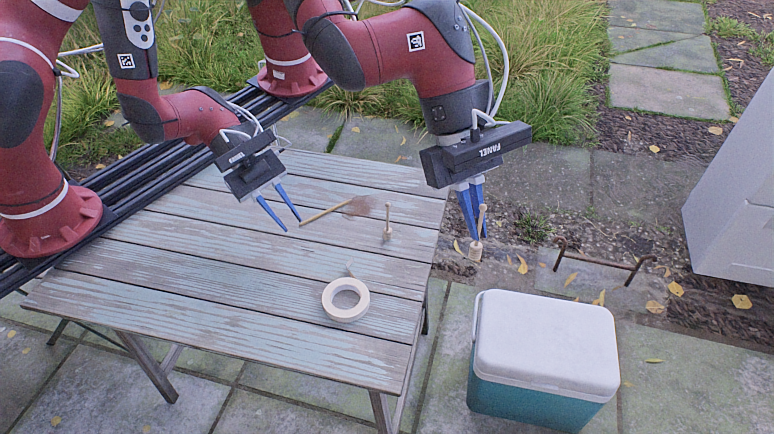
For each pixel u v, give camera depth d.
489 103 0.691
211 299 1.013
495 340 1.345
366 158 2.368
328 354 0.927
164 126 0.935
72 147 2.429
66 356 1.705
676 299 1.822
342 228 1.136
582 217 2.094
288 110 1.424
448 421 1.536
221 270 1.061
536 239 2.021
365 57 0.629
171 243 1.114
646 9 3.334
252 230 1.142
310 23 0.646
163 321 0.980
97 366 1.676
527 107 2.532
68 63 2.882
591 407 1.350
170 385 1.530
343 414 1.557
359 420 1.544
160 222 1.157
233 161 0.932
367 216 1.162
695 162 2.313
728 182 1.758
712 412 1.546
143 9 0.829
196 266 1.069
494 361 1.305
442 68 0.655
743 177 1.665
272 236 1.123
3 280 1.015
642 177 2.252
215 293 1.022
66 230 1.063
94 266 1.074
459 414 1.550
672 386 1.602
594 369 1.287
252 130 1.021
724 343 1.703
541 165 2.315
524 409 1.454
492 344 1.337
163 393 1.523
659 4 3.378
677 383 1.609
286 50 1.354
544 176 2.265
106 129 2.548
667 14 3.281
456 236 2.037
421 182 1.235
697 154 2.350
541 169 2.298
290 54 1.366
